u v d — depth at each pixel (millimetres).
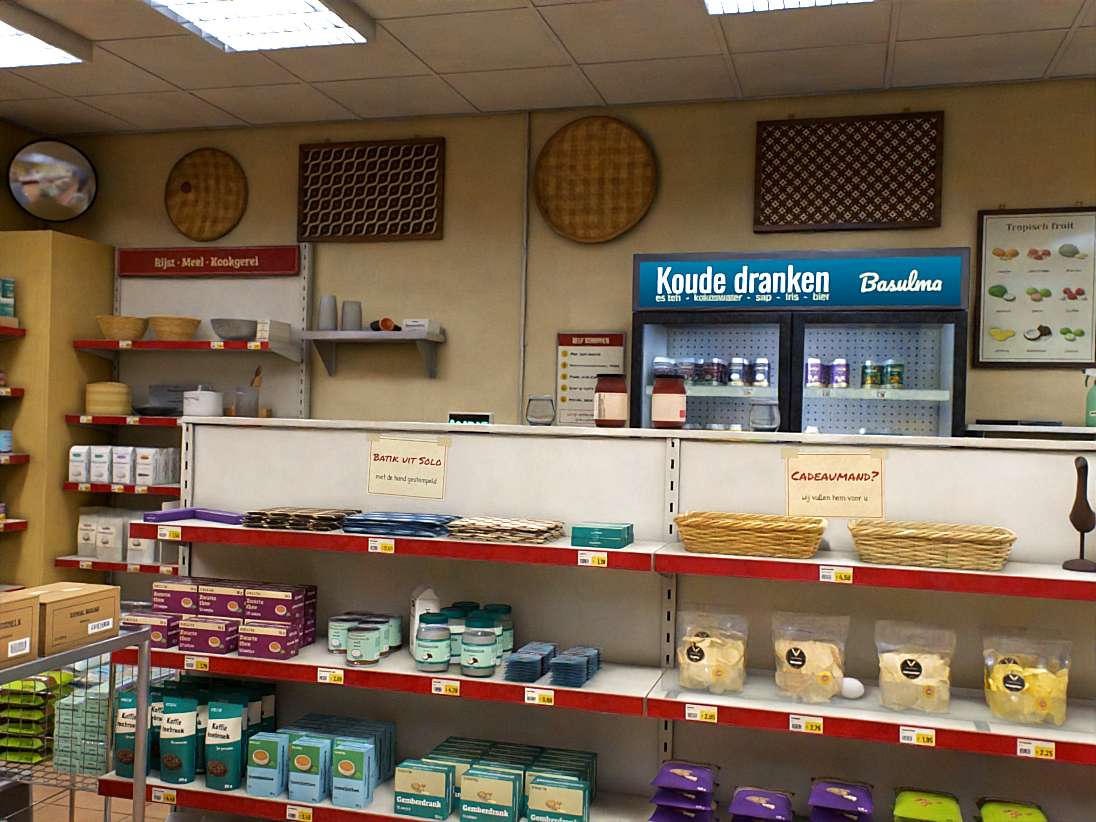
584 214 4803
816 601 2360
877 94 4472
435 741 2604
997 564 2081
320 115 5055
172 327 5046
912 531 2098
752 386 4130
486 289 4938
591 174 4796
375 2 3663
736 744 2405
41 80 4660
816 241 4533
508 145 4915
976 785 2268
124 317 5107
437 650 2326
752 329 4494
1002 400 4328
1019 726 2047
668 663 2235
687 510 2440
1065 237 4258
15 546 5032
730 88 4487
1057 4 3551
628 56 4127
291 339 5149
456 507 2595
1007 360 4311
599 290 4791
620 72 4317
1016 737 1982
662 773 2183
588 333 4788
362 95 4722
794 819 2340
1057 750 1965
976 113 4366
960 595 2279
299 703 2705
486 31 3904
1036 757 1973
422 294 5025
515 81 4466
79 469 5067
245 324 4958
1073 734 2005
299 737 2444
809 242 4541
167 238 5408
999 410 4331
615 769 2480
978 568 2085
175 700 2495
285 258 5122
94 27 3996
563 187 4831
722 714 2131
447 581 2599
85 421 5043
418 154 5020
